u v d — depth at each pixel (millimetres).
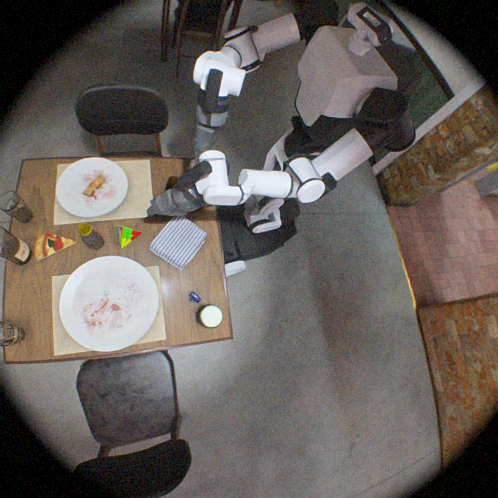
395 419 1810
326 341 1838
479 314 1656
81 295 811
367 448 1678
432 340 2046
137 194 982
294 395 1653
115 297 843
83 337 771
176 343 866
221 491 1343
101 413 946
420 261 2382
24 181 859
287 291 1866
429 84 1825
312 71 679
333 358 1814
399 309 2128
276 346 1719
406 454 1746
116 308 834
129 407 987
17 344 707
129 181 988
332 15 640
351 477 1579
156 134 1285
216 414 1481
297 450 1545
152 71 2122
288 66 2704
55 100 1762
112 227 917
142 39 2218
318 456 1569
